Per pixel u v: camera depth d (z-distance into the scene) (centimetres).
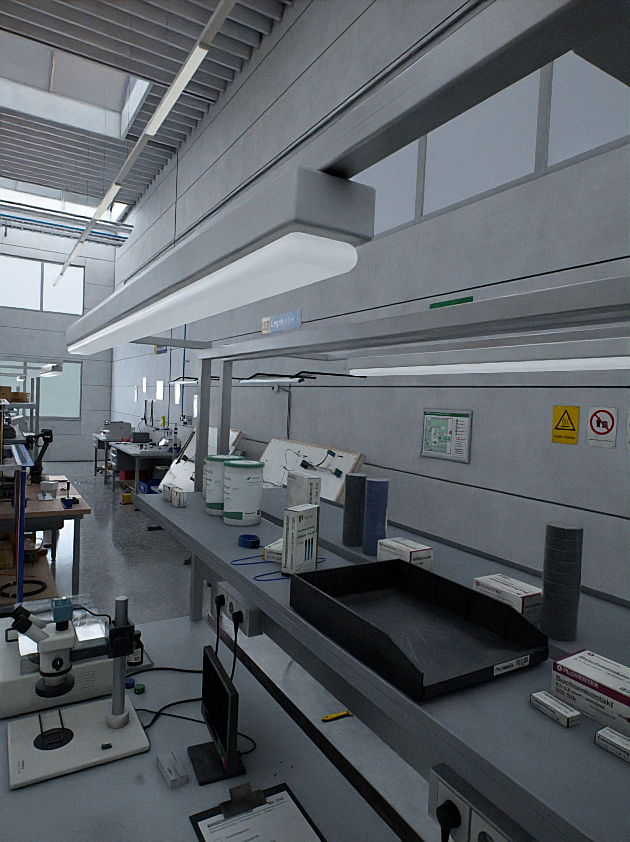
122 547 619.8
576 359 137.5
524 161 318.3
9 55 765.5
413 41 398.1
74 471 1178.9
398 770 133.8
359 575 105.4
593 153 279.6
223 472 171.4
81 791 121.9
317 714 156.1
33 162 1001.8
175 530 152.0
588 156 281.9
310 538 118.8
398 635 87.0
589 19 25.1
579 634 93.0
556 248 293.5
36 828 111.1
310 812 118.8
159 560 577.8
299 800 122.2
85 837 109.4
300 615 95.7
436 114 33.9
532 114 314.2
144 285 81.7
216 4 573.3
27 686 148.6
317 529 121.1
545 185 300.1
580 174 282.3
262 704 159.9
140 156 943.1
